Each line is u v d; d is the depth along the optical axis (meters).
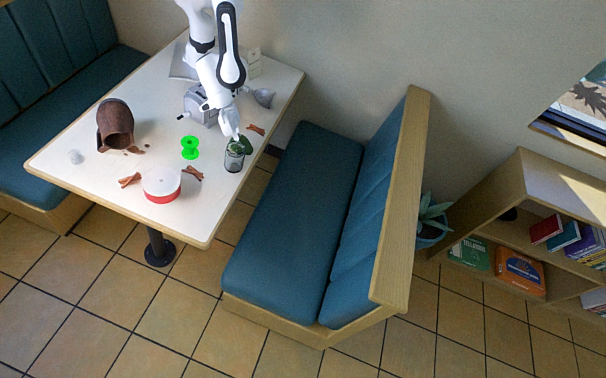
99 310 1.562
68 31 1.653
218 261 1.833
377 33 1.494
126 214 1.100
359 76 1.685
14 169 1.392
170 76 1.499
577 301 2.109
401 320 1.869
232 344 1.607
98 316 1.548
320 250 1.496
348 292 1.115
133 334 1.537
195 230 1.109
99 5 1.777
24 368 1.374
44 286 1.567
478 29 1.345
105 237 1.768
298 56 1.716
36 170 1.105
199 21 1.381
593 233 1.690
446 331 1.890
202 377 1.499
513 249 2.233
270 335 1.670
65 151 1.171
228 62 1.024
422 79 1.584
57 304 1.537
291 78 1.710
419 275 2.066
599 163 1.595
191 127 1.367
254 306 1.406
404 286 0.960
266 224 1.512
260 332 1.667
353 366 1.671
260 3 1.572
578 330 2.090
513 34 1.317
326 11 1.497
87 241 1.734
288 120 2.075
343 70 1.690
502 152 1.731
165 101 1.420
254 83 1.621
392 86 1.664
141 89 1.430
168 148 1.279
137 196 1.133
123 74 1.865
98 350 1.470
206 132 1.369
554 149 1.620
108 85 1.791
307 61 1.721
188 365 1.514
